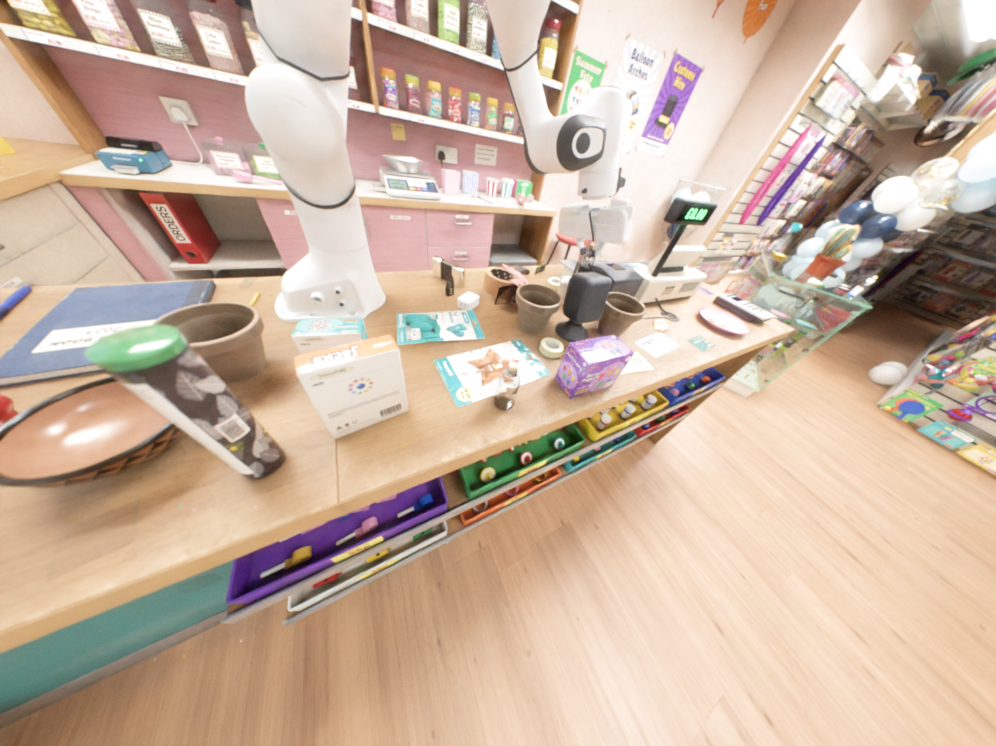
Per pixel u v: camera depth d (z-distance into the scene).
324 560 0.447
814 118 2.372
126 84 1.079
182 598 0.559
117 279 1.074
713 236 2.950
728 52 2.141
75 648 0.505
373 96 1.308
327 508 0.308
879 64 2.375
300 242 1.377
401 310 0.630
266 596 0.439
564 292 0.767
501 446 0.426
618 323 0.645
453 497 0.603
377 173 1.635
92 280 0.975
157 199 1.105
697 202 0.678
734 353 0.770
